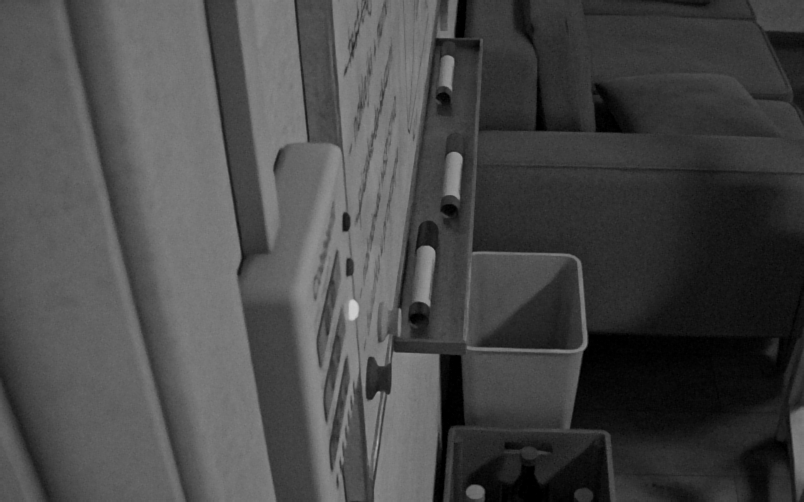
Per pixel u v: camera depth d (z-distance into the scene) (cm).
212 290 30.2
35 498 31.2
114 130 24.3
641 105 233.0
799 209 203.3
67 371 28.6
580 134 211.1
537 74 212.2
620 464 217.6
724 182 201.8
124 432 29.9
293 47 48.2
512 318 214.8
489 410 194.4
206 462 31.5
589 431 189.7
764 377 236.6
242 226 38.5
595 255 215.1
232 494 33.9
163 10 24.9
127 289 27.0
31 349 28.2
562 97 212.4
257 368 39.4
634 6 303.1
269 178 38.4
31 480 30.9
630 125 230.4
